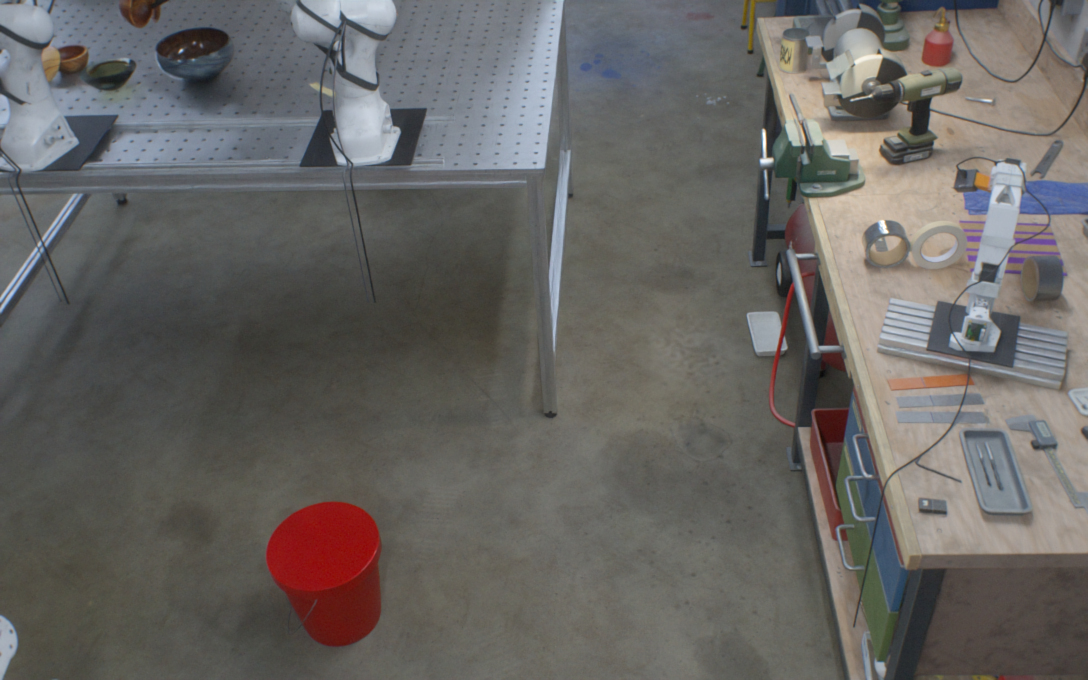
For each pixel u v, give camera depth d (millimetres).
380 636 2806
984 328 2053
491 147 2881
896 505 1886
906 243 2352
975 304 2103
